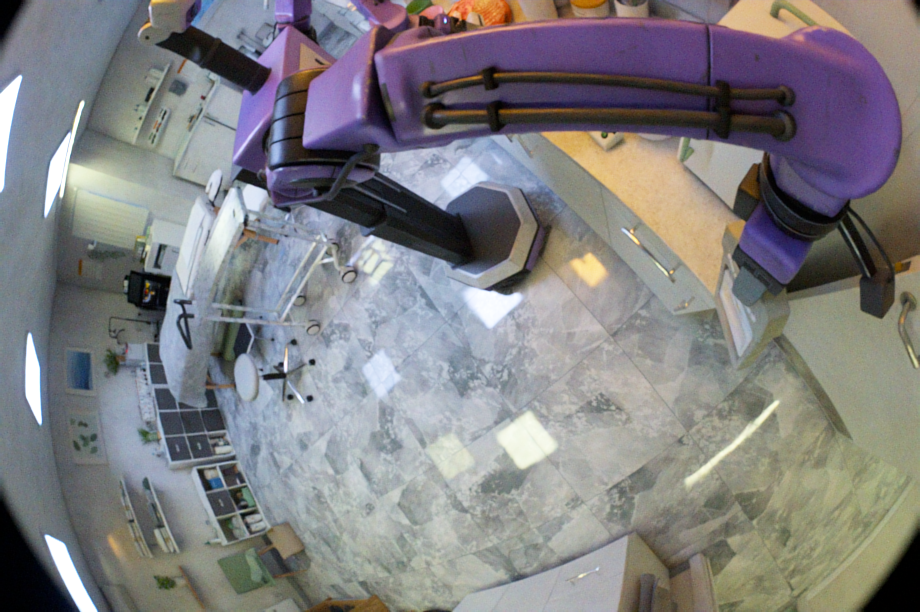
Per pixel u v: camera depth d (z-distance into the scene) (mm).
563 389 1419
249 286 2840
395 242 1082
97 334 2105
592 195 871
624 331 1340
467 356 1664
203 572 1414
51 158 833
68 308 1787
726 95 80
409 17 528
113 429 1687
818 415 781
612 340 1358
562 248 1530
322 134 172
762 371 998
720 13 413
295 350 2327
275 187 366
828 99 56
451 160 1908
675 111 94
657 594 631
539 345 1507
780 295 202
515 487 1422
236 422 2751
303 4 526
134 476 1578
